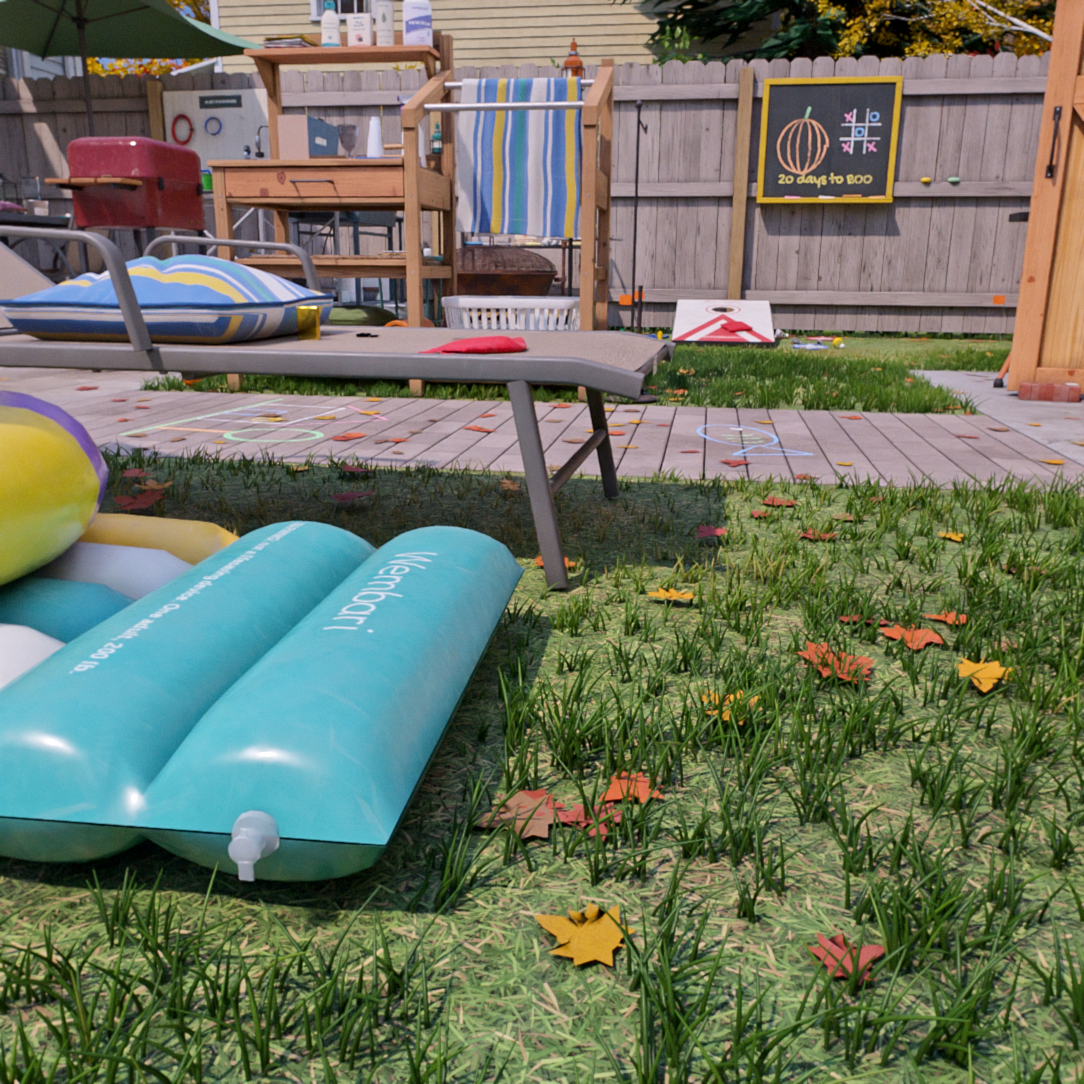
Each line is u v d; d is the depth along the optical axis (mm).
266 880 749
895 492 2087
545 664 1163
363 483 2130
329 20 3684
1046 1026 610
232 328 1556
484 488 2007
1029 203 6692
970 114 6612
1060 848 756
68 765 688
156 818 678
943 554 1631
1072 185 3490
